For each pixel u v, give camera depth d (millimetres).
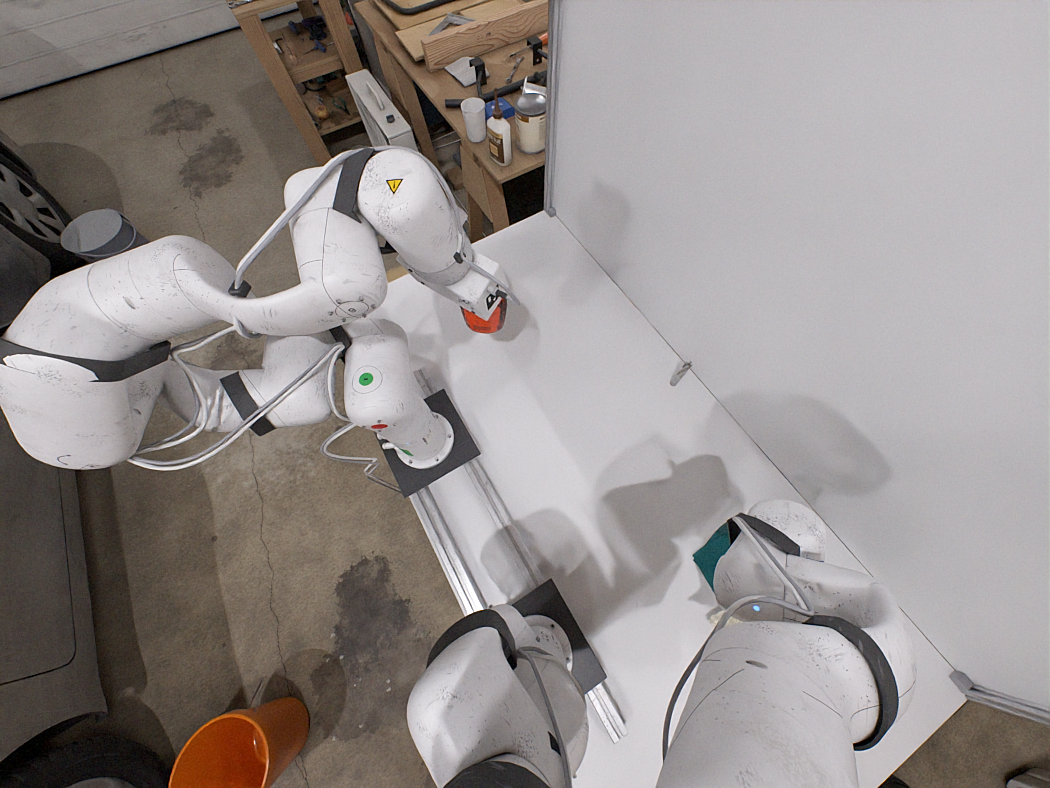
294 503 1563
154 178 2351
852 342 547
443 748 296
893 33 367
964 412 470
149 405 455
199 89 2702
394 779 1218
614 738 627
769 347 680
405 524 1520
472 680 317
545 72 1384
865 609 318
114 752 1097
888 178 423
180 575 1468
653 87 625
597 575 748
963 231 392
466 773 272
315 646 1365
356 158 340
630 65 643
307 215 335
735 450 838
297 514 1546
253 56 2849
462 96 1379
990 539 517
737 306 697
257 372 519
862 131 423
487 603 734
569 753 378
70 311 340
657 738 649
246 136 2489
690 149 622
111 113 2617
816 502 769
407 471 801
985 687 640
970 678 657
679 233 733
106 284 344
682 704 666
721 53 510
